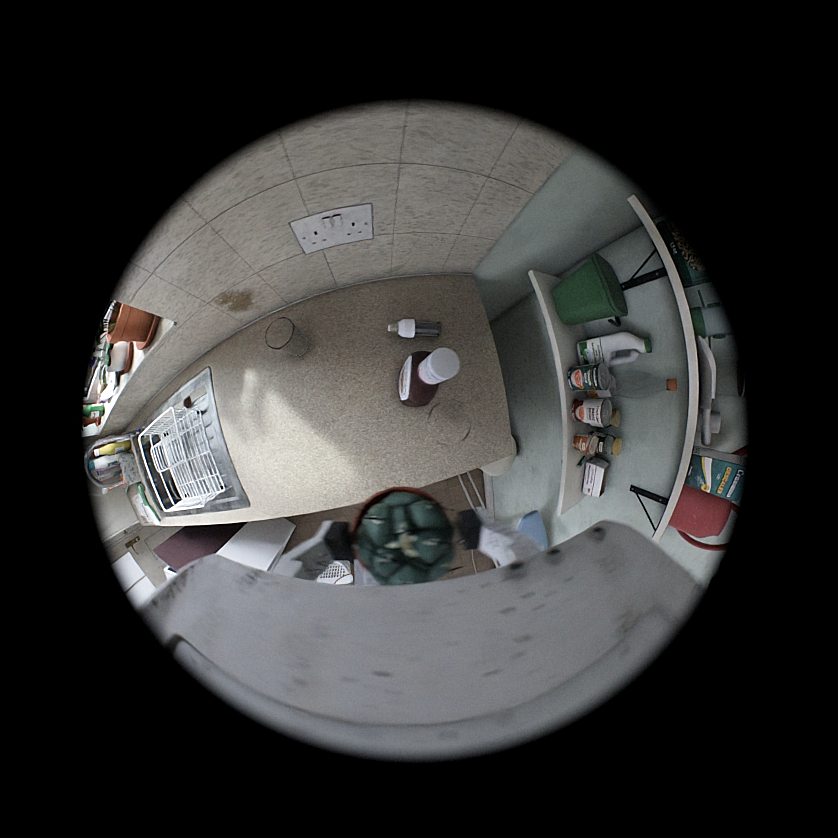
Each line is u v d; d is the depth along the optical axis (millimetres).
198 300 142
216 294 165
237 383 341
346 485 440
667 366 157
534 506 896
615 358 277
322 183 79
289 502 418
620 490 357
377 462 445
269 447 387
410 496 98
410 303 394
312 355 375
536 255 292
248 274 177
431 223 205
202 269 96
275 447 391
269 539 988
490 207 157
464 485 1405
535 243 245
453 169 85
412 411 440
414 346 415
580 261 265
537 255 291
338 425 414
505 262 343
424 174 95
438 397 445
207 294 148
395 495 98
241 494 383
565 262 292
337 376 395
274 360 356
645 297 145
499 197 130
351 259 267
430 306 403
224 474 367
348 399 409
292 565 50
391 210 163
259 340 336
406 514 86
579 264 275
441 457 472
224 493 374
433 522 83
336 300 360
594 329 347
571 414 402
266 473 395
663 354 159
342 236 195
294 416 390
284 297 300
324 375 389
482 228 217
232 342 316
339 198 114
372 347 399
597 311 238
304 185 71
